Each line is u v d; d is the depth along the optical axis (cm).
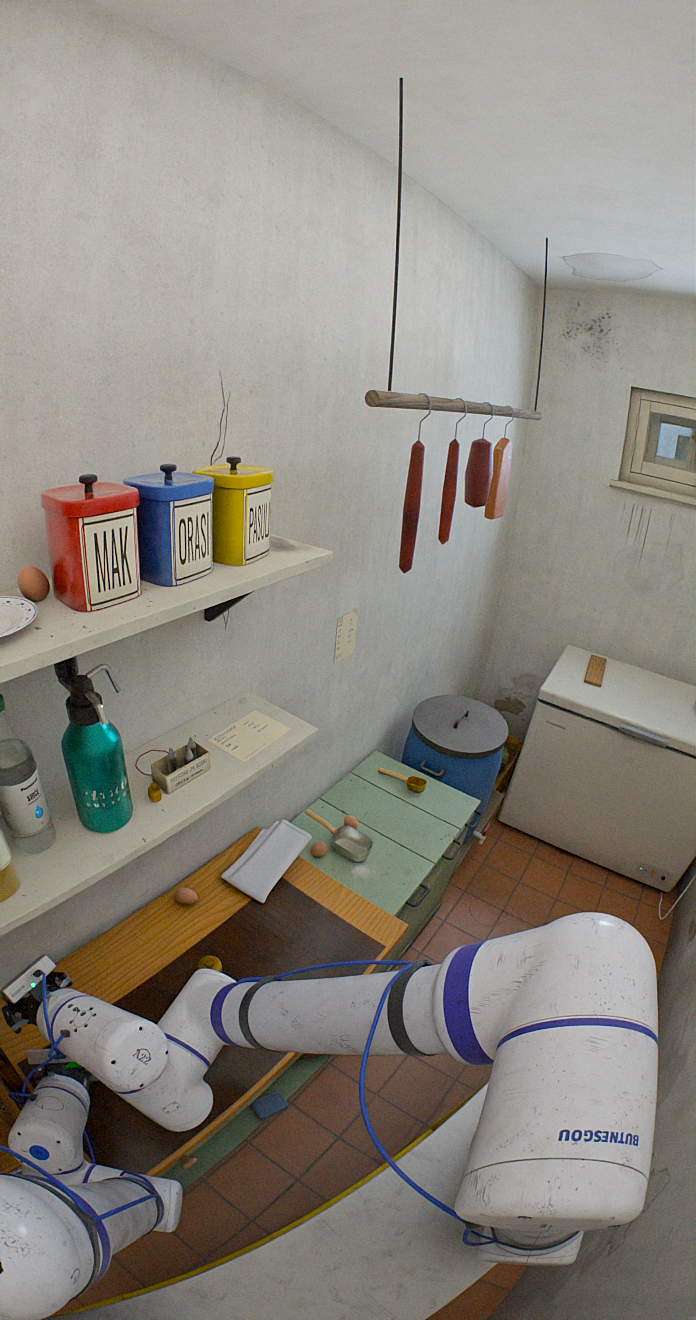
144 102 59.6
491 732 182.6
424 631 199.2
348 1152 95.3
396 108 80.3
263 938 103.5
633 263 147.5
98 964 92.2
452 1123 61.6
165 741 101.4
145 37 53.6
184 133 67.1
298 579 125.9
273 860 121.7
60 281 62.7
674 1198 33.1
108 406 75.5
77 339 67.9
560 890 193.2
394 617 174.0
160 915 107.5
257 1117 102.4
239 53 62.7
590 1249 36.3
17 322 60.2
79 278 64.7
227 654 113.1
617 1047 21.4
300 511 119.5
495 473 147.0
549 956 31.6
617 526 225.3
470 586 229.7
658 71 44.5
